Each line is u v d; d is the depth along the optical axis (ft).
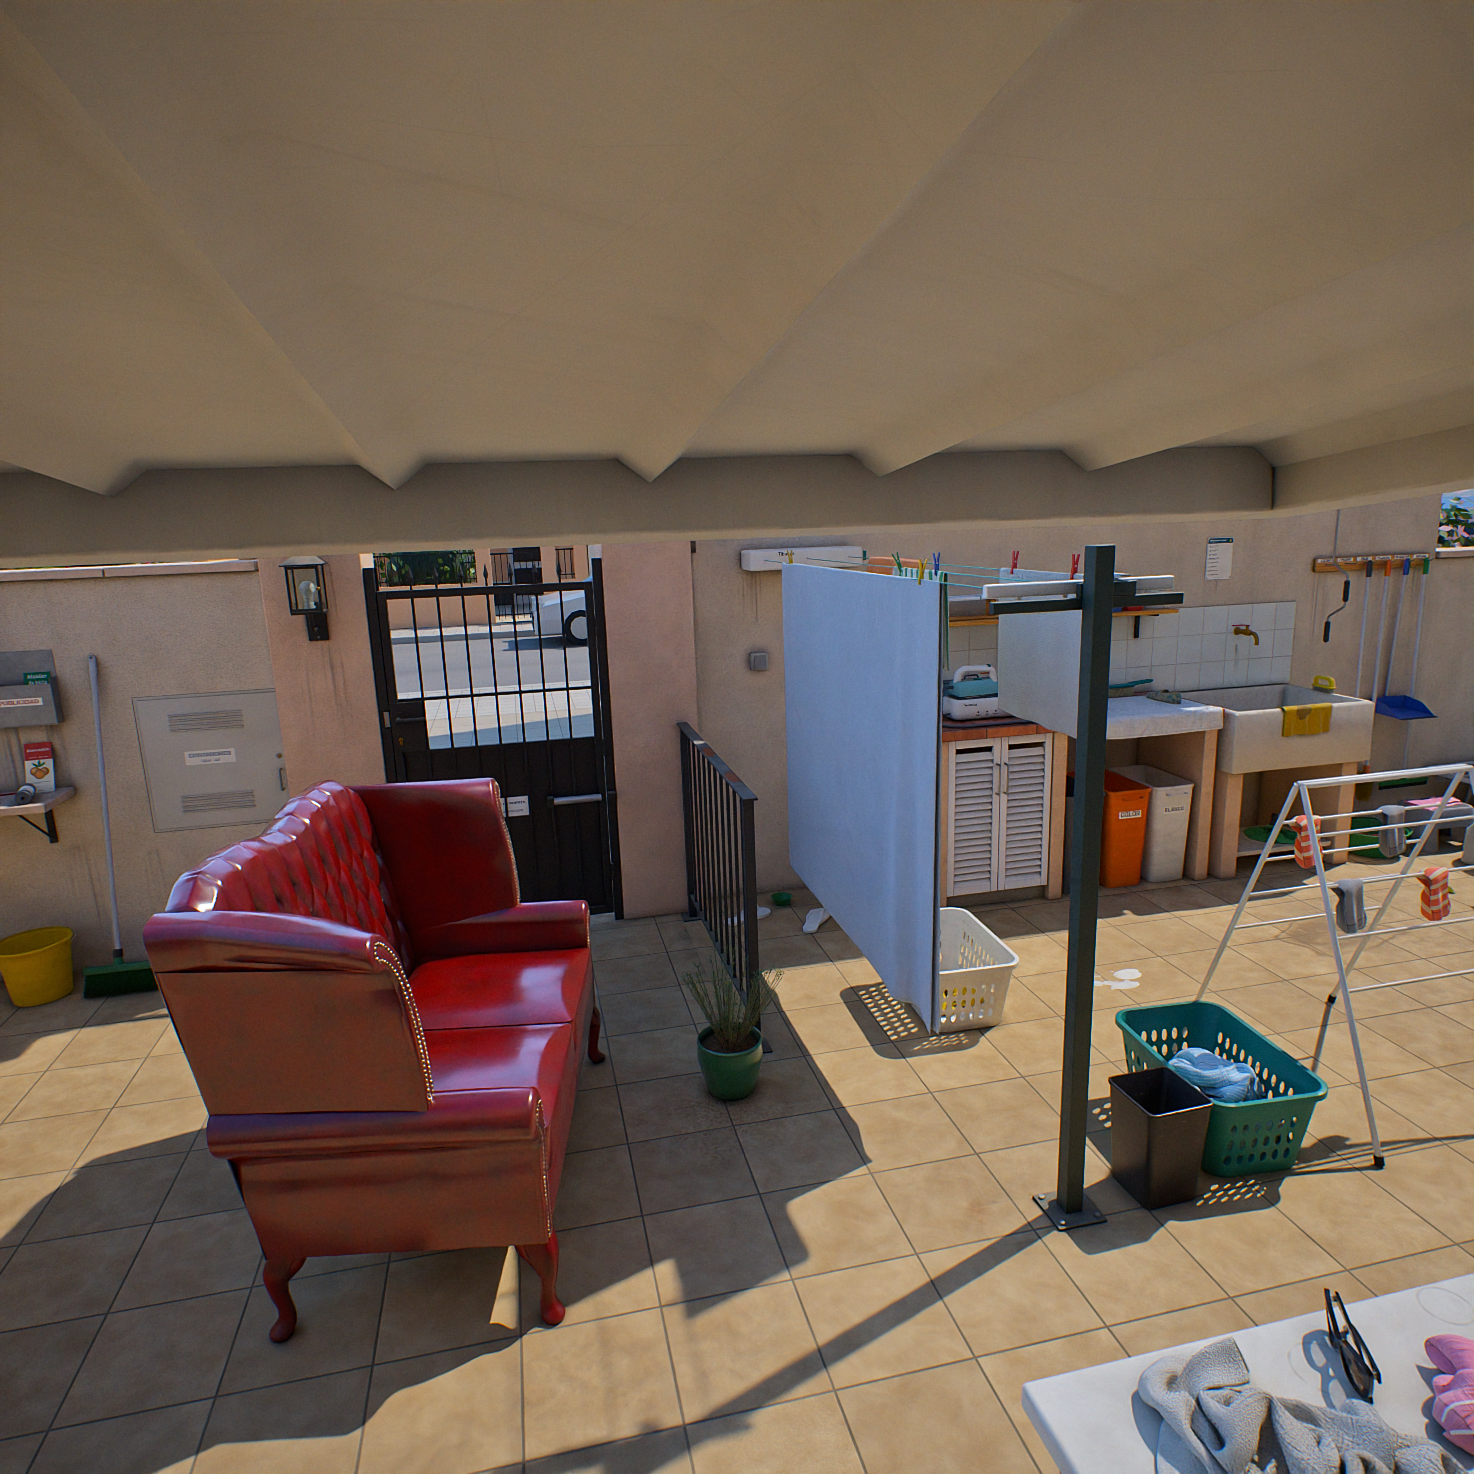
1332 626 17.805
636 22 0.374
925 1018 9.882
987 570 16.072
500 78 0.407
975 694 15.251
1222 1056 10.318
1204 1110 8.493
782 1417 6.772
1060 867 15.521
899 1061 11.141
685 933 14.806
